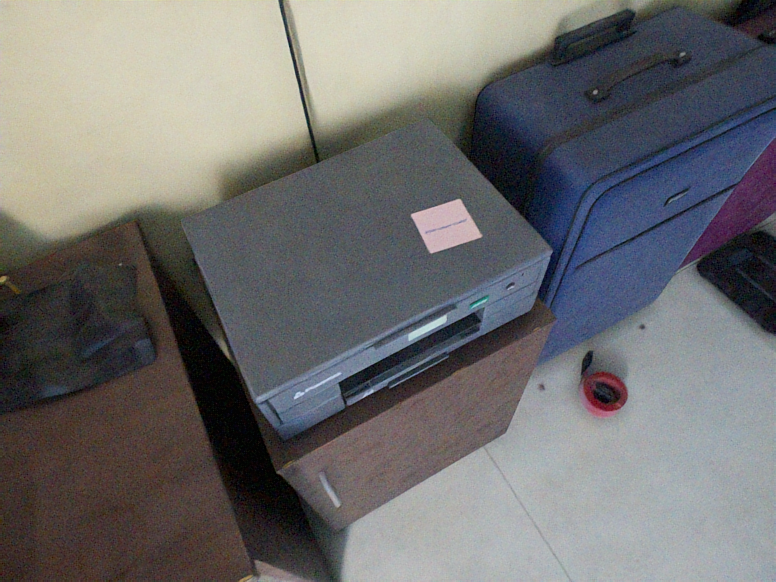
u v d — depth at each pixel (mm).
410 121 979
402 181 755
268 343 619
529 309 786
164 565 520
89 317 673
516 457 1280
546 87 899
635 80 894
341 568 1173
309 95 831
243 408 1045
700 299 1488
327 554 1191
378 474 969
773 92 850
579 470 1253
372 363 658
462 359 762
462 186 740
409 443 916
